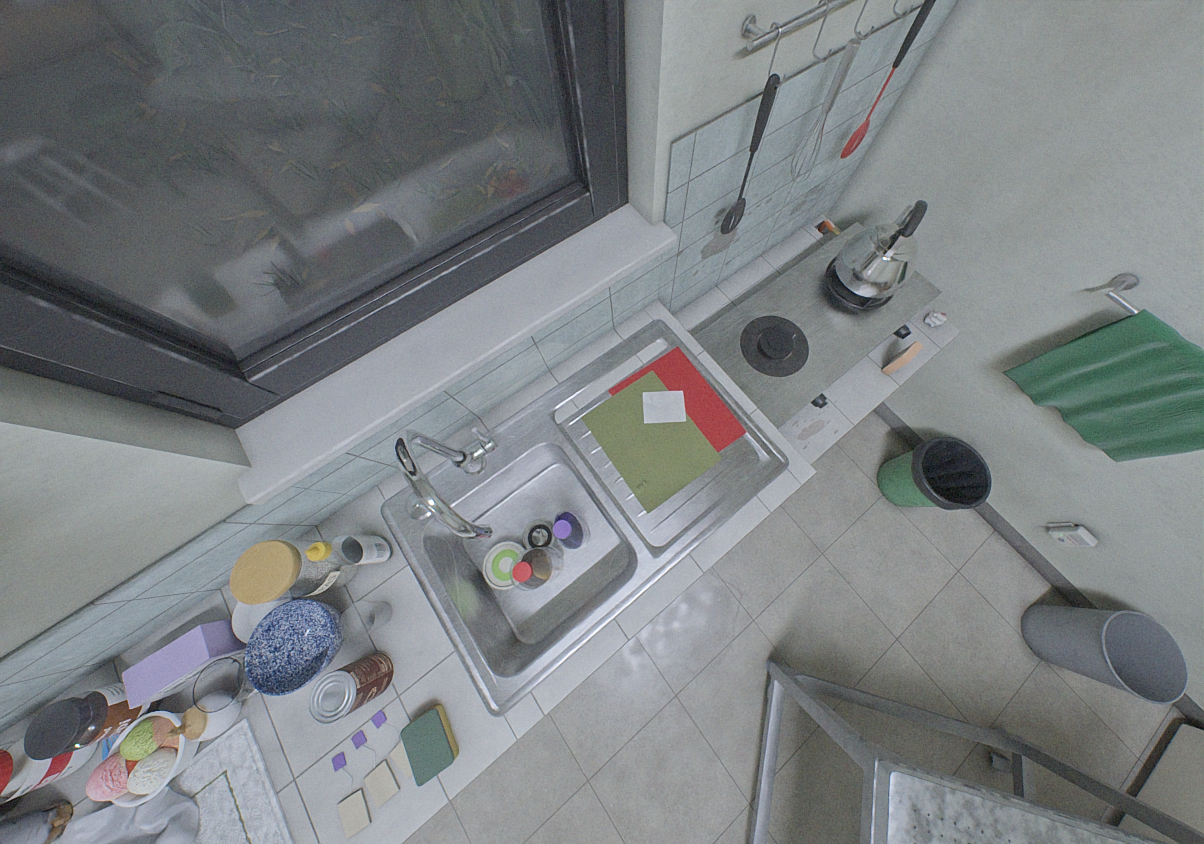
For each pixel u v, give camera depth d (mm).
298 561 671
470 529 582
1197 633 1257
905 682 1495
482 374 806
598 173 671
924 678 1500
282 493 696
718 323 1118
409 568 823
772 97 618
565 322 855
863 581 1613
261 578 650
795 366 1074
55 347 396
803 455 1078
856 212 1347
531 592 964
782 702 1370
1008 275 1094
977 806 756
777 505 884
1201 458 991
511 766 1381
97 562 566
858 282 1070
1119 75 752
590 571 984
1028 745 1307
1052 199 930
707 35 535
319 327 590
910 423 1725
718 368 998
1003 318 1170
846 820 1351
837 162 1118
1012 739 1346
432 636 782
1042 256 1009
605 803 1353
